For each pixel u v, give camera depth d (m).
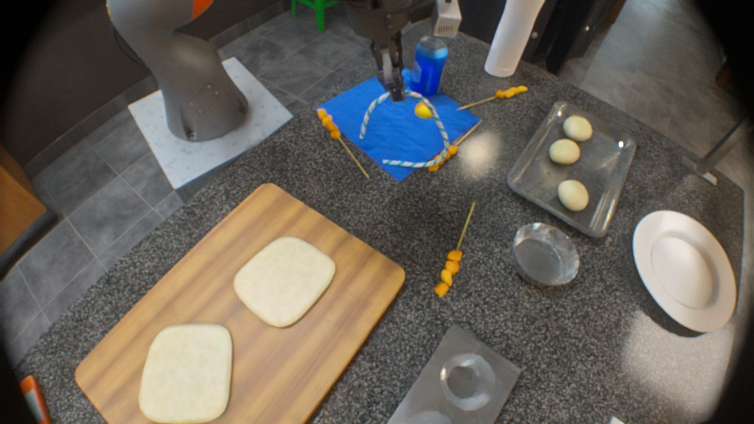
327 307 0.484
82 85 1.669
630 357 0.480
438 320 0.502
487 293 0.526
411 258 0.551
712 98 2.389
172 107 0.843
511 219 0.598
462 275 0.540
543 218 0.602
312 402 0.421
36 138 1.588
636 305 0.524
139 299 0.494
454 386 0.452
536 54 2.163
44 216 1.494
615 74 2.387
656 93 2.314
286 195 0.579
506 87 0.788
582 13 1.676
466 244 0.569
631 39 2.710
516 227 0.590
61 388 0.417
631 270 0.556
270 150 0.654
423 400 0.420
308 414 0.413
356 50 2.326
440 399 0.422
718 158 0.627
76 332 0.460
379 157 0.656
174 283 0.490
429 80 0.700
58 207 1.586
